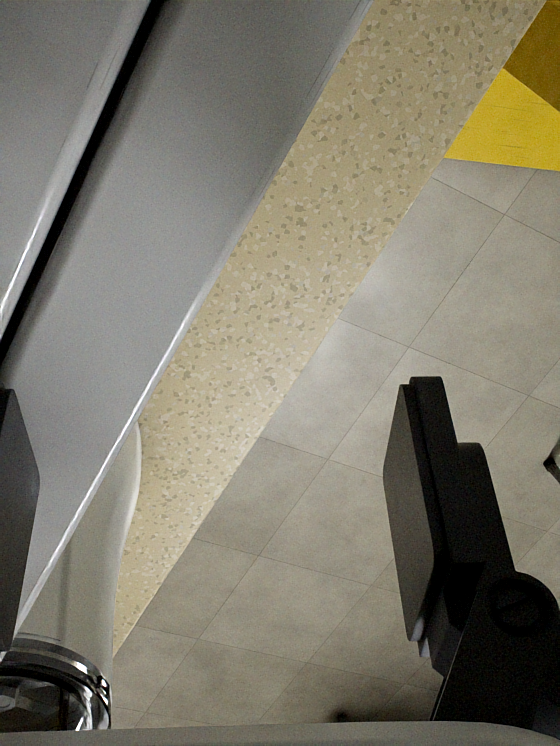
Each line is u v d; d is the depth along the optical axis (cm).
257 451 173.9
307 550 193.1
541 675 11.8
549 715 12.3
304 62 13.7
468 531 13.0
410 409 14.8
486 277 157.9
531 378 173.7
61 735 9.9
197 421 51.6
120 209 14.6
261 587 198.0
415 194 45.0
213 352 48.9
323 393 167.8
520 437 182.8
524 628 12.3
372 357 164.6
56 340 15.9
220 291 46.6
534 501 195.1
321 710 230.3
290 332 48.9
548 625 12.3
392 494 16.3
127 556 57.3
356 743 9.7
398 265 153.6
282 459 176.2
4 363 16.3
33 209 14.2
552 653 12.6
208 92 13.7
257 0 13.0
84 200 14.5
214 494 55.2
